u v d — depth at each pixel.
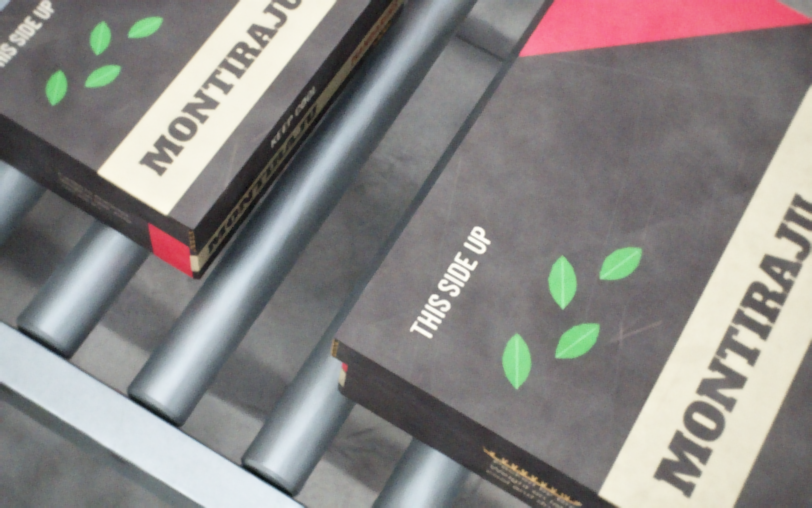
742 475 0.796
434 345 0.812
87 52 0.886
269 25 0.911
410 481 0.902
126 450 0.901
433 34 1.064
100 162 0.852
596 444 0.795
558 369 0.813
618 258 0.850
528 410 0.800
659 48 0.924
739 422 0.811
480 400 0.800
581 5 0.933
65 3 0.901
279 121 0.884
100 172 0.849
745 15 0.944
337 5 0.924
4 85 0.869
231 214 0.926
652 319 0.834
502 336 0.819
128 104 0.873
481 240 0.846
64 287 0.934
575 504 0.843
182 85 0.883
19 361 0.919
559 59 0.912
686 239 0.862
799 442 0.809
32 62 0.879
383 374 0.815
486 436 0.807
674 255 0.856
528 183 0.867
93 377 0.922
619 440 0.798
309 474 0.916
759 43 0.935
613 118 0.896
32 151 0.890
